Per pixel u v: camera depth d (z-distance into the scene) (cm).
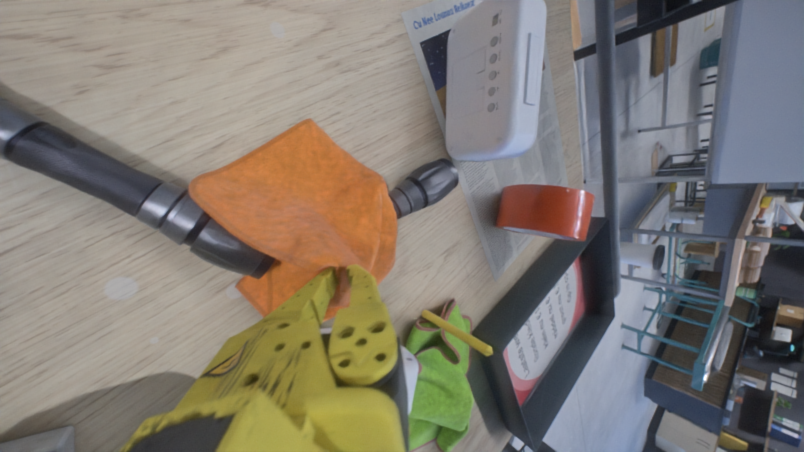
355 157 23.1
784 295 740.4
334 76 21.1
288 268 19.8
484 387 39.9
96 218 15.0
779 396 579.2
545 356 49.0
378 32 22.7
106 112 14.6
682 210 336.0
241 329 19.9
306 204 19.4
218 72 17.0
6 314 13.7
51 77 13.4
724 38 146.5
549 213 27.6
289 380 6.7
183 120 16.4
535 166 39.2
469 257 33.7
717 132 164.8
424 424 31.9
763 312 726.6
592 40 210.6
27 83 13.1
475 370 37.9
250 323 20.2
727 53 148.1
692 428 551.6
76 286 14.9
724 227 299.4
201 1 16.1
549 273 39.4
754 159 158.4
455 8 26.9
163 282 17.0
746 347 479.9
